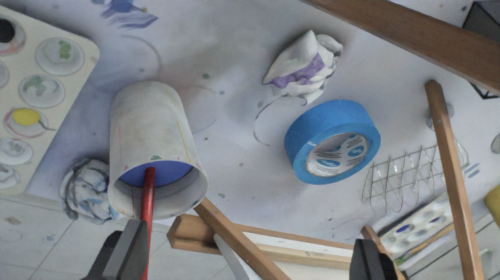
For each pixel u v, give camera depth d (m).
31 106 0.430
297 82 0.451
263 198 0.669
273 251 0.590
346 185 0.702
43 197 0.549
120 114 0.436
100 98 0.463
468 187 0.821
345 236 0.828
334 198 0.721
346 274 0.676
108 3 0.390
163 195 0.462
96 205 0.510
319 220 0.759
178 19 0.420
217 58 0.465
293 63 0.453
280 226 0.740
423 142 0.672
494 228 1.439
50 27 0.376
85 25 0.399
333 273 0.658
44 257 1.950
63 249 1.941
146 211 0.432
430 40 0.174
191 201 0.448
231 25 0.440
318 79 0.456
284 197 0.681
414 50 0.181
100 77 0.444
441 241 0.975
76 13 0.389
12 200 1.636
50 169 0.517
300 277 0.599
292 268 0.610
